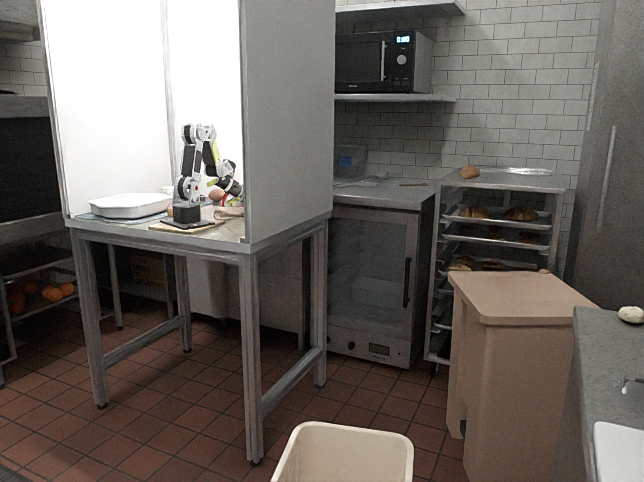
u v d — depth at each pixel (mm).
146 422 1983
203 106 2203
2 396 2140
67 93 1787
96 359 1996
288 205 1681
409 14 2459
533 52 2365
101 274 3347
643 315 855
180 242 1614
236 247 1519
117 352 2110
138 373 2358
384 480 1193
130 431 1924
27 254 2609
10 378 2288
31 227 2158
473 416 1633
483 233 2256
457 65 2533
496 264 2263
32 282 2568
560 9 2270
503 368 1509
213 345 2656
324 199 1960
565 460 833
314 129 1798
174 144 2324
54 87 1715
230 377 2336
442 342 2384
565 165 2424
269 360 2502
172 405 2103
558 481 889
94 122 1914
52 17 1692
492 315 1455
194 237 1583
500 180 2067
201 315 3047
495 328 1469
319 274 2104
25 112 2065
